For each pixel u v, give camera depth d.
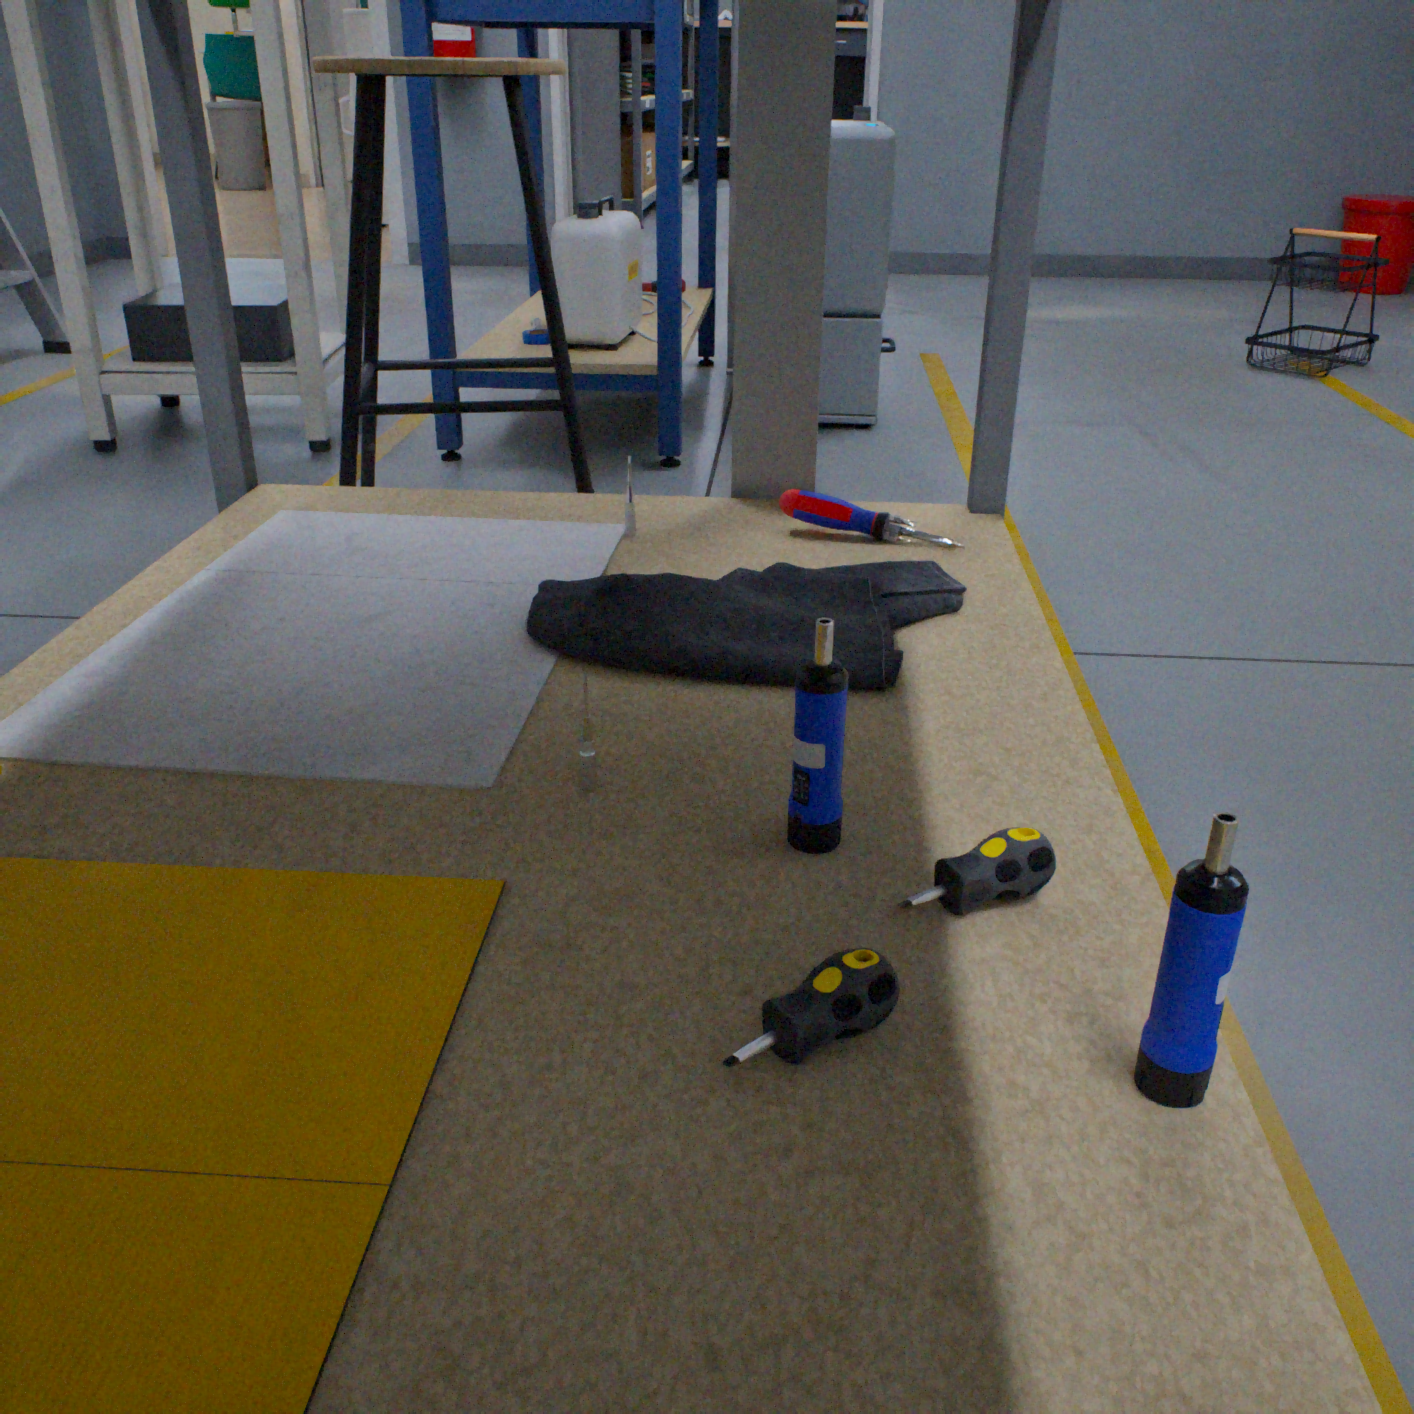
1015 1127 0.637
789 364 1.495
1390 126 4.303
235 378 1.529
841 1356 0.523
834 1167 0.613
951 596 1.238
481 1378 0.513
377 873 0.832
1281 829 1.239
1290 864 1.184
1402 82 4.245
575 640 1.121
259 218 6.067
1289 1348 0.528
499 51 4.389
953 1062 0.678
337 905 0.794
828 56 1.355
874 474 2.315
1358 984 1.029
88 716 1.022
